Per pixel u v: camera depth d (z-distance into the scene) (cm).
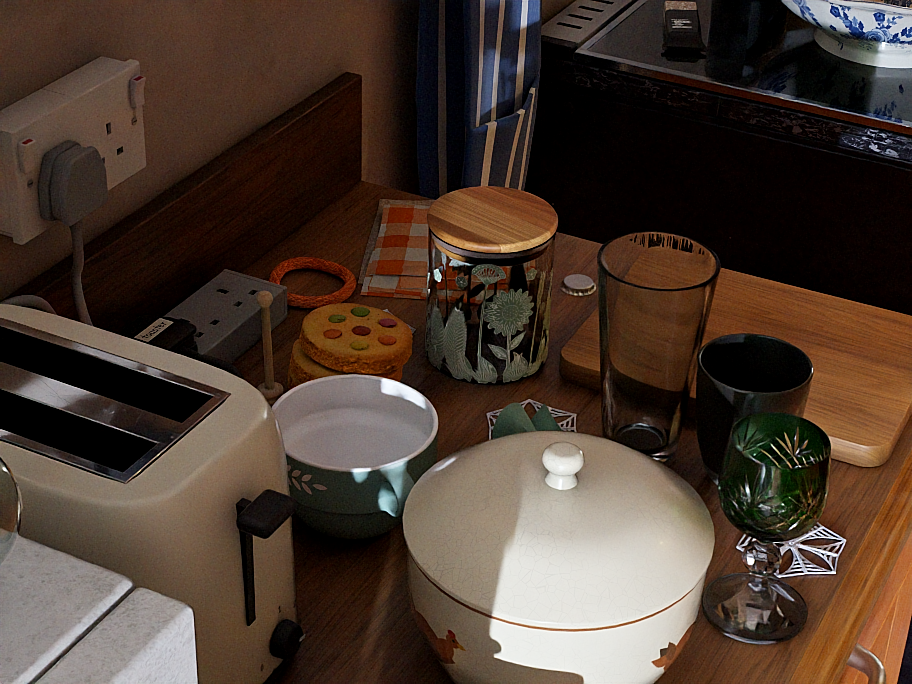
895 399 137.8
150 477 97.4
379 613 117.4
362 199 168.5
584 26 201.5
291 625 108.6
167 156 143.8
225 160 149.7
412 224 162.6
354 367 132.3
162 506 96.0
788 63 195.0
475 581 103.5
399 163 182.7
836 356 142.9
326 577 120.4
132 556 96.2
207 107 147.2
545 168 204.5
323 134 162.4
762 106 188.2
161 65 139.6
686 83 191.2
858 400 137.5
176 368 106.9
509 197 141.3
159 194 144.2
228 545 100.8
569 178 203.6
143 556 96.3
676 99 192.6
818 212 190.8
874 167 185.4
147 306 143.5
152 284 143.3
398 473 118.0
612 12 205.5
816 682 113.0
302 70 159.7
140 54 136.6
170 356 108.1
